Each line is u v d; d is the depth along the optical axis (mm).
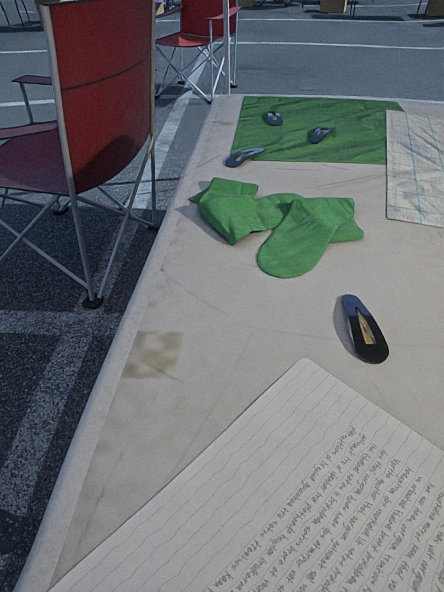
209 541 212
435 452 245
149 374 297
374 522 216
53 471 971
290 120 704
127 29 1045
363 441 253
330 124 685
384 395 280
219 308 349
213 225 439
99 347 1273
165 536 214
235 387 287
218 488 234
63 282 1521
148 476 240
